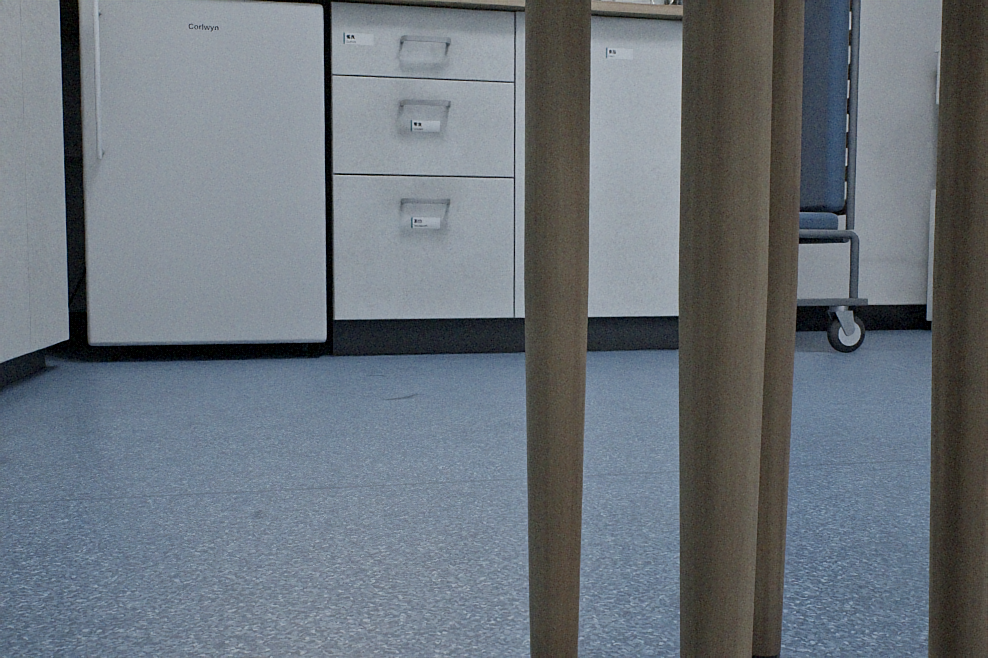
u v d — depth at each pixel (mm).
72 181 2617
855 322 2377
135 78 2084
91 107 2069
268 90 2143
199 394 1637
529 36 476
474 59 2256
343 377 1875
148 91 2091
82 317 2637
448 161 2260
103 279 2098
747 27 343
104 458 1112
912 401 1572
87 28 2057
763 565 546
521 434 1269
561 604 491
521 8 2254
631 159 2353
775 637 551
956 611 420
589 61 478
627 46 2331
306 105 2163
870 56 3089
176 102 2105
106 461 1096
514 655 562
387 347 2330
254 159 2147
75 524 836
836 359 2232
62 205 1986
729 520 356
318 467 1066
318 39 2158
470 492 954
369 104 2212
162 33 2089
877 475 1032
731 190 346
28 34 1747
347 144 2208
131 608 636
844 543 785
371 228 2233
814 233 2329
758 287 352
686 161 357
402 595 661
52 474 1029
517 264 2312
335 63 2190
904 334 2983
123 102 2082
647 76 2347
